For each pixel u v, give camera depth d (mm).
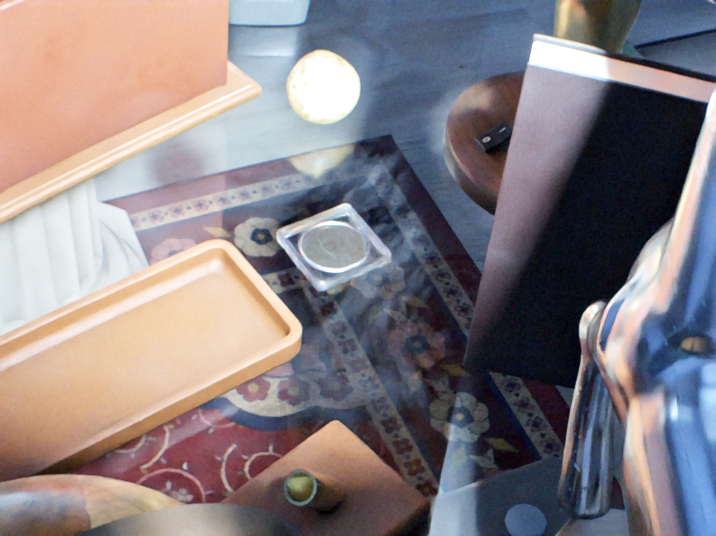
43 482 320
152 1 674
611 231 583
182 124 743
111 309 642
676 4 2358
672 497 361
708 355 375
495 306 632
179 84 739
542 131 542
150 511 293
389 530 582
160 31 695
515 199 575
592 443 522
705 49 1410
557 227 585
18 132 658
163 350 634
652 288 399
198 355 637
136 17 672
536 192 570
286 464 593
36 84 646
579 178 561
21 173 681
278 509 577
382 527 582
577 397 519
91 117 698
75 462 574
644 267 421
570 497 528
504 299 627
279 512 576
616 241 588
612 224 580
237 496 576
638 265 427
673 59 1384
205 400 617
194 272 670
